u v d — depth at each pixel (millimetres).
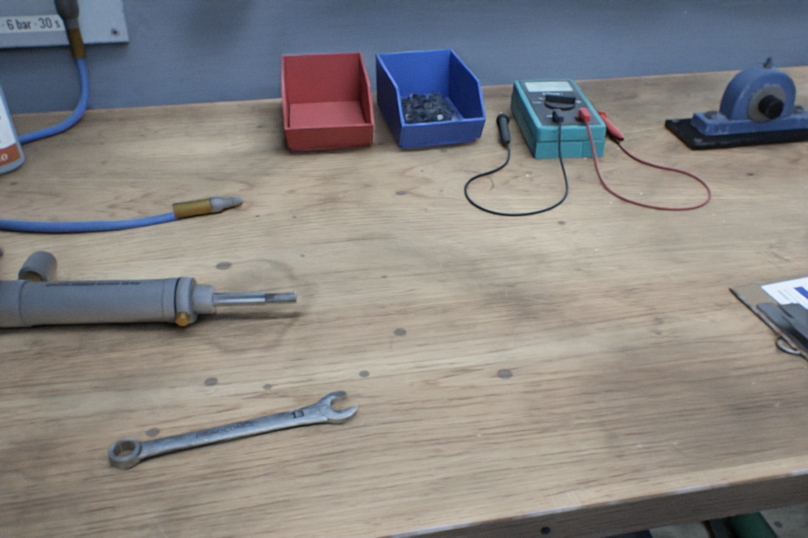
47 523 470
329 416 541
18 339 618
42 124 978
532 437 534
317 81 1010
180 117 1001
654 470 510
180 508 480
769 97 921
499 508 483
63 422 541
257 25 1039
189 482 498
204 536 463
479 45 1115
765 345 621
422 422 545
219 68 1062
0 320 612
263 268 707
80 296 613
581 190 842
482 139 952
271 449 522
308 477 502
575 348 615
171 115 1007
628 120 1007
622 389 576
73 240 745
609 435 536
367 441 529
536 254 732
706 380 585
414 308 658
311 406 550
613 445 528
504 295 675
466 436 534
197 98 1080
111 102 1061
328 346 614
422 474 505
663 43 1169
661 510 504
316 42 1067
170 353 605
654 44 1167
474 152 921
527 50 1134
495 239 754
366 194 829
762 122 948
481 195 830
